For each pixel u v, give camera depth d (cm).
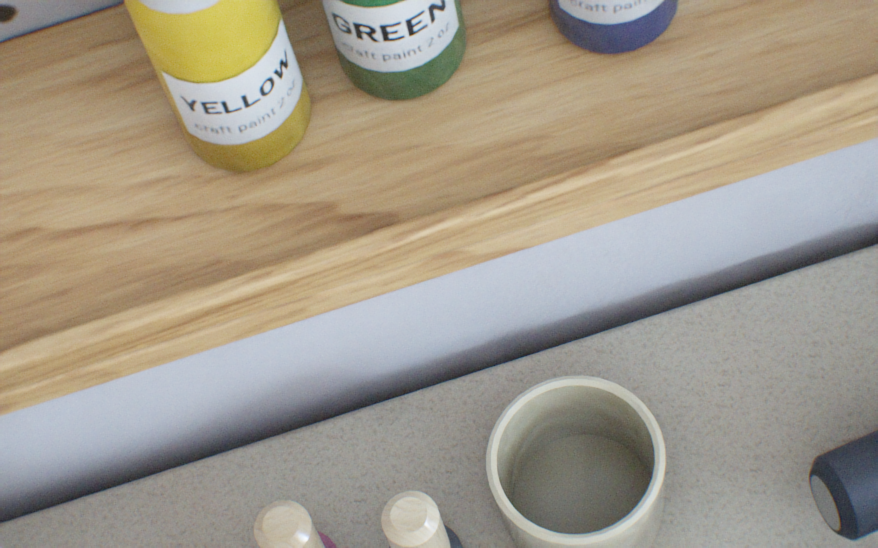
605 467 91.8
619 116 58.8
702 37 59.5
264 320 58.0
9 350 56.6
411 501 86.2
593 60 59.6
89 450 94.8
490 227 57.1
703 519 90.7
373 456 93.7
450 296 91.8
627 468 91.6
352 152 59.3
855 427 91.6
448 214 56.6
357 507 92.8
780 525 90.2
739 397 92.8
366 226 58.4
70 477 96.5
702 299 98.9
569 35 59.4
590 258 92.4
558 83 59.5
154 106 60.7
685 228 92.5
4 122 61.1
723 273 97.2
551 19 60.3
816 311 94.0
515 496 91.7
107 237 59.2
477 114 59.4
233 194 59.3
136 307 56.6
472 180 58.5
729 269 97.0
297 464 93.9
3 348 58.2
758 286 94.8
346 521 92.6
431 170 58.8
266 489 93.6
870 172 92.8
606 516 90.9
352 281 57.6
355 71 59.0
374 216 58.5
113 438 94.4
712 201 91.1
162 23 53.1
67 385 58.1
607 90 59.2
